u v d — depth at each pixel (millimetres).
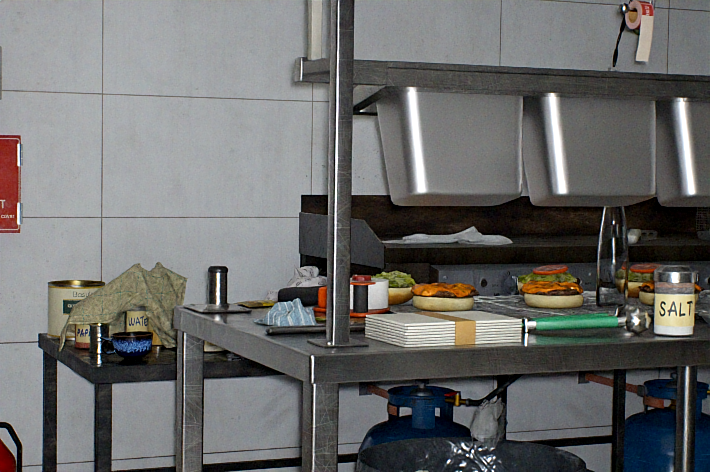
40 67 3982
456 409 4562
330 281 2062
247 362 3525
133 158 4100
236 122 4217
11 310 3986
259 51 4234
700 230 4882
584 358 2131
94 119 4050
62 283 4001
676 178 2518
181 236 4169
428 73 2268
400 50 4416
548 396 4695
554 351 2110
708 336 2244
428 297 2544
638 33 4734
